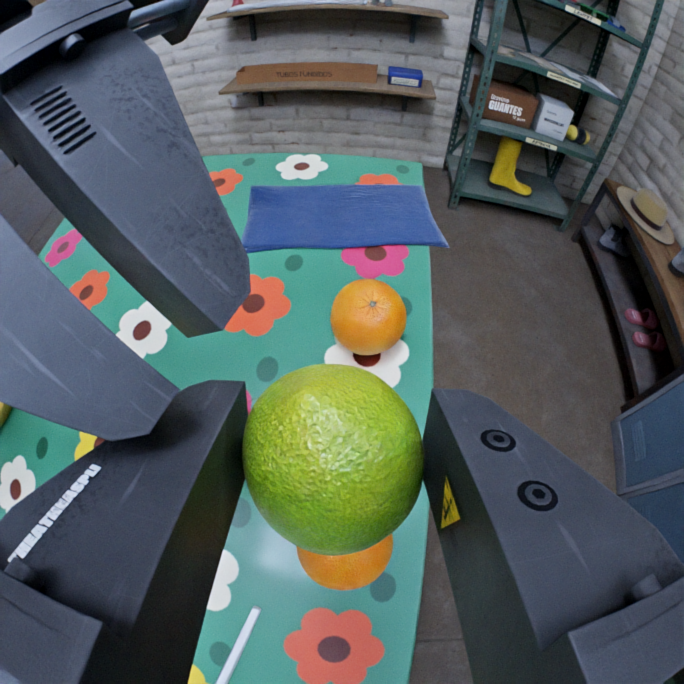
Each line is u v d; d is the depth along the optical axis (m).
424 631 0.771
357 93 1.487
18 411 0.321
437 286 1.382
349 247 0.448
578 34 0.905
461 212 1.631
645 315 1.172
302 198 0.501
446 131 1.614
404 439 0.073
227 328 0.389
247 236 0.458
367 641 0.232
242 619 0.239
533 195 1.573
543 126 1.194
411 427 0.077
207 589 0.053
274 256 0.444
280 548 0.276
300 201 0.497
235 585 0.256
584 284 1.432
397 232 0.465
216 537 0.063
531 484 0.056
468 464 0.062
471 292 1.373
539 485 0.055
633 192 1.171
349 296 0.326
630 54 0.862
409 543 0.280
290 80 1.292
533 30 0.978
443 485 0.074
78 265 0.445
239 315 0.397
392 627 0.239
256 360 0.369
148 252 0.054
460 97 1.369
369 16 1.094
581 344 1.262
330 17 1.114
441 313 1.317
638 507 0.799
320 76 1.269
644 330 1.154
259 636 0.231
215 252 0.063
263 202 0.493
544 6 0.844
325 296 0.412
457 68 1.275
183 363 0.365
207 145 1.800
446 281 1.397
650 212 1.006
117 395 0.050
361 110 1.570
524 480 0.057
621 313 1.193
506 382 1.177
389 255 0.447
